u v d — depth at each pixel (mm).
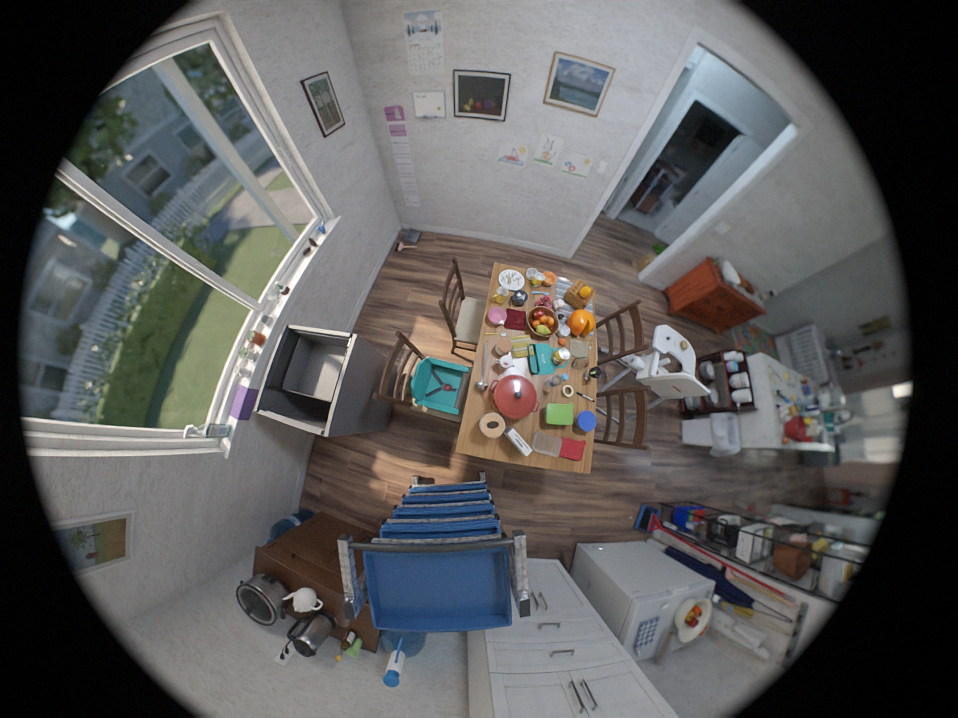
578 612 760
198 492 627
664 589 712
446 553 607
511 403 993
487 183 1782
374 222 1945
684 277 1981
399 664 481
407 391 1874
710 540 922
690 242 1576
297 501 1464
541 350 1228
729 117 833
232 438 855
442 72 896
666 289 2293
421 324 2096
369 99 1087
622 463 1680
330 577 812
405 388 1282
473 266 2356
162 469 459
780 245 976
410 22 568
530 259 2423
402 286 2246
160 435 513
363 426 1286
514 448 1050
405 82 970
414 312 2140
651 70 544
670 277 2135
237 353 967
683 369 1214
